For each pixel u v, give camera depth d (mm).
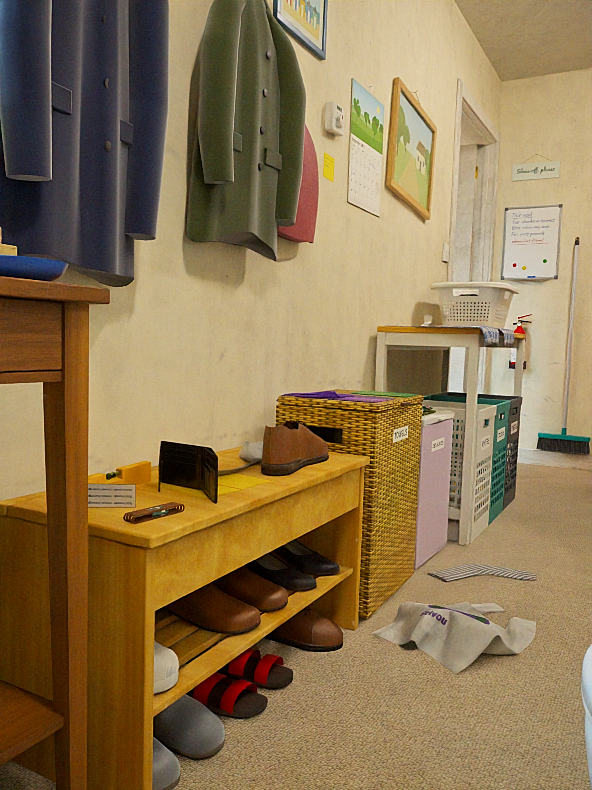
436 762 1178
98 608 1018
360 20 2298
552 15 3316
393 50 2579
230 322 1735
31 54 971
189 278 1572
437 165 3160
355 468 1597
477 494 2518
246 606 1324
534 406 4194
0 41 963
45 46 987
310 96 2025
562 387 4108
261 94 1620
